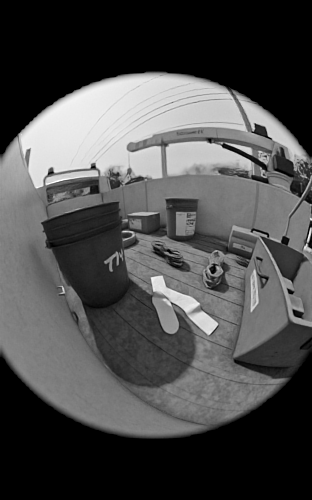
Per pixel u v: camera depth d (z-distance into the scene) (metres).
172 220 0.887
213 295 0.411
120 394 0.085
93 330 0.288
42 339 0.061
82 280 0.291
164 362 0.208
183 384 0.141
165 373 0.178
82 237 0.237
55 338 0.096
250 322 0.193
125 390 0.116
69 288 0.460
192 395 0.103
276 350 0.064
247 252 0.626
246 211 0.704
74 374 0.059
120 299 0.421
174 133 0.814
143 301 0.412
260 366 0.096
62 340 0.113
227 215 0.844
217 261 0.521
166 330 0.297
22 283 0.082
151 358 0.221
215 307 0.357
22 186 0.108
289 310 0.062
